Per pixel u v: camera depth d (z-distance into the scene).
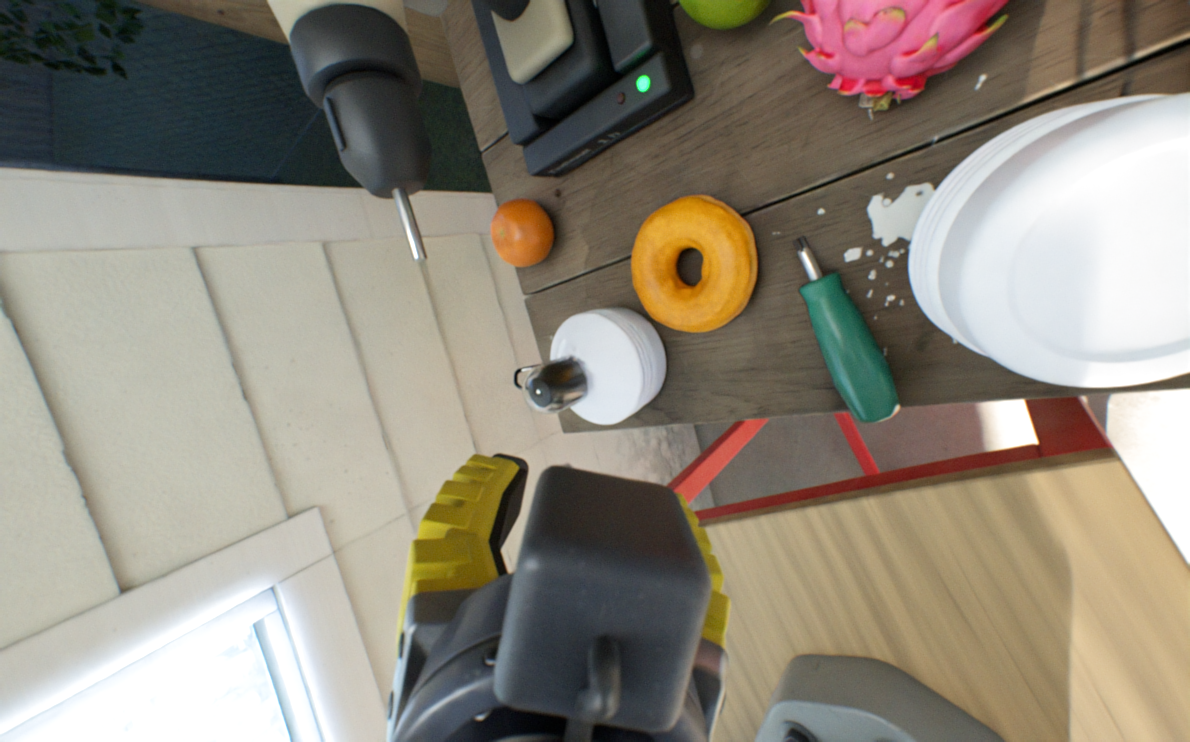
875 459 1.141
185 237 0.586
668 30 0.326
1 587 0.456
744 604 0.378
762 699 0.389
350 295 0.733
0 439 0.467
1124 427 0.872
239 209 0.633
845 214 0.303
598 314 0.388
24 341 0.491
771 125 0.319
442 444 0.806
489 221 0.956
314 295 0.690
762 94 0.317
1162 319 0.162
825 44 0.235
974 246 0.167
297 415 0.651
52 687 0.464
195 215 0.597
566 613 0.051
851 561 0.316
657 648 0.052
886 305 0.301
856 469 1.174
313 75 0.207
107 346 0.529
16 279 0.494
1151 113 0.143
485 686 0.062
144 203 0.564
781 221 0.328
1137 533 0.229
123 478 0.522
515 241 0.423
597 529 0.056
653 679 0.053
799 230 0.323
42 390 0.494
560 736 0.058
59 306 0.510
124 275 0.547
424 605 0.083
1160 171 0.148
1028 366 0.176
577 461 1.045
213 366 0.589
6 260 0.492
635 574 0.051
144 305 0.554
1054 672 0.262
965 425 1.013
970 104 0.256
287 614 0.601
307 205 0.697
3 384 0.473
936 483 0.276
